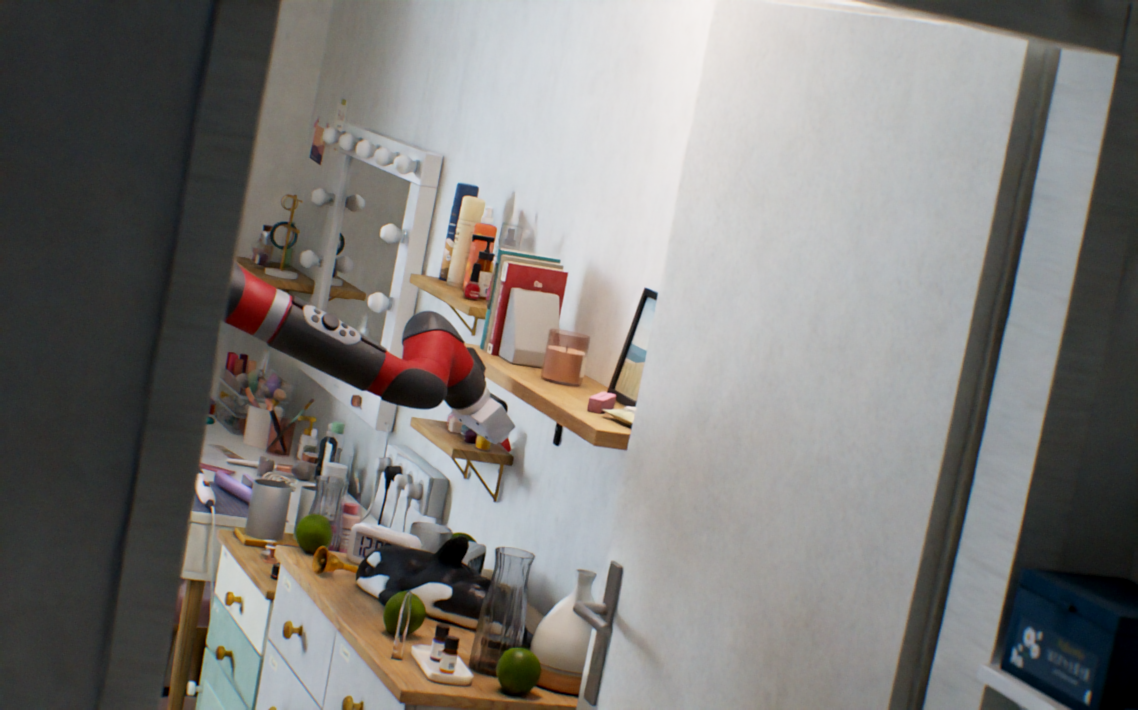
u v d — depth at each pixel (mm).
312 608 4427
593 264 4599
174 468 2427
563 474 4597
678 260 3742
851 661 3058
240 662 4895
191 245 2392
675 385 3689
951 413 2912
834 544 3145
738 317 3512
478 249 4959
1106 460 2809
